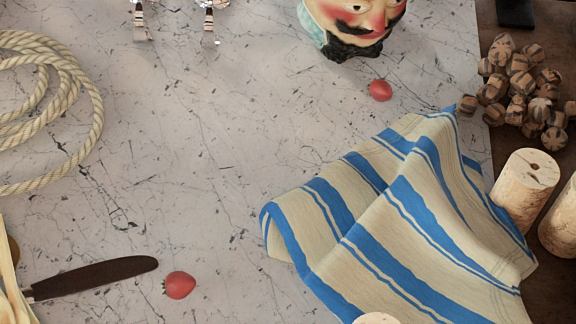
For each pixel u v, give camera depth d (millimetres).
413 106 849
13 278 681
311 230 724
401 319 690
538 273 742
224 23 904
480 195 755
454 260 711
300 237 721
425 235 712
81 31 882
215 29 898
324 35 848
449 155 766
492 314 686
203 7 900
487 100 842
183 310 692
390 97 830
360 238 697
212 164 787
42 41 860
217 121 819
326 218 730
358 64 880
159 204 755
